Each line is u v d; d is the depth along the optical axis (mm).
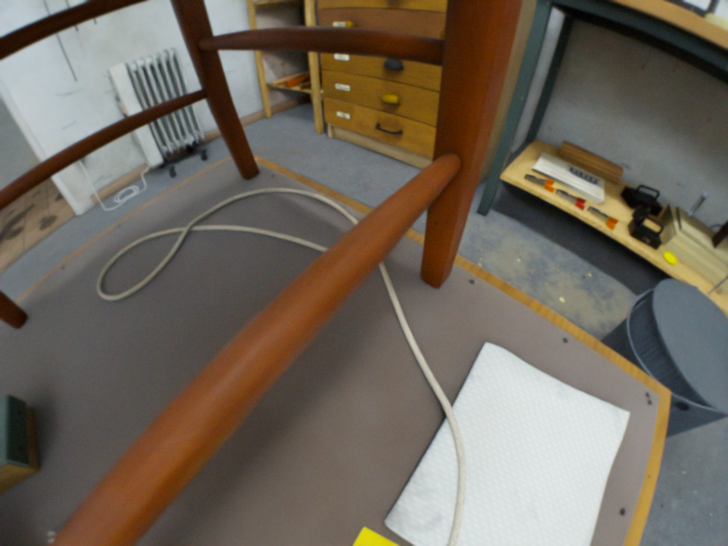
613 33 690
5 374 202
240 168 392
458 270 299
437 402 216
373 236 109
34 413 182
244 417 77
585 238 1043
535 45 585
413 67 937
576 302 840
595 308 825
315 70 1258
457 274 296
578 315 809
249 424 203
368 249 107
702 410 299
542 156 1018
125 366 225
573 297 853
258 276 292
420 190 131
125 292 271
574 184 896
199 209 367
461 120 139
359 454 193
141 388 214
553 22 811
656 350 386
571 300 845
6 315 219
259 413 209
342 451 194
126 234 341
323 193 393
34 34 119
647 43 602
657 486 478
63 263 317
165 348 239
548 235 1040
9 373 204
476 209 1120
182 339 245
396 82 1027
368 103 1182
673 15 303
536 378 214
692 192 819
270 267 300
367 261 106
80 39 718
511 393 209
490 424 194
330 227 339
